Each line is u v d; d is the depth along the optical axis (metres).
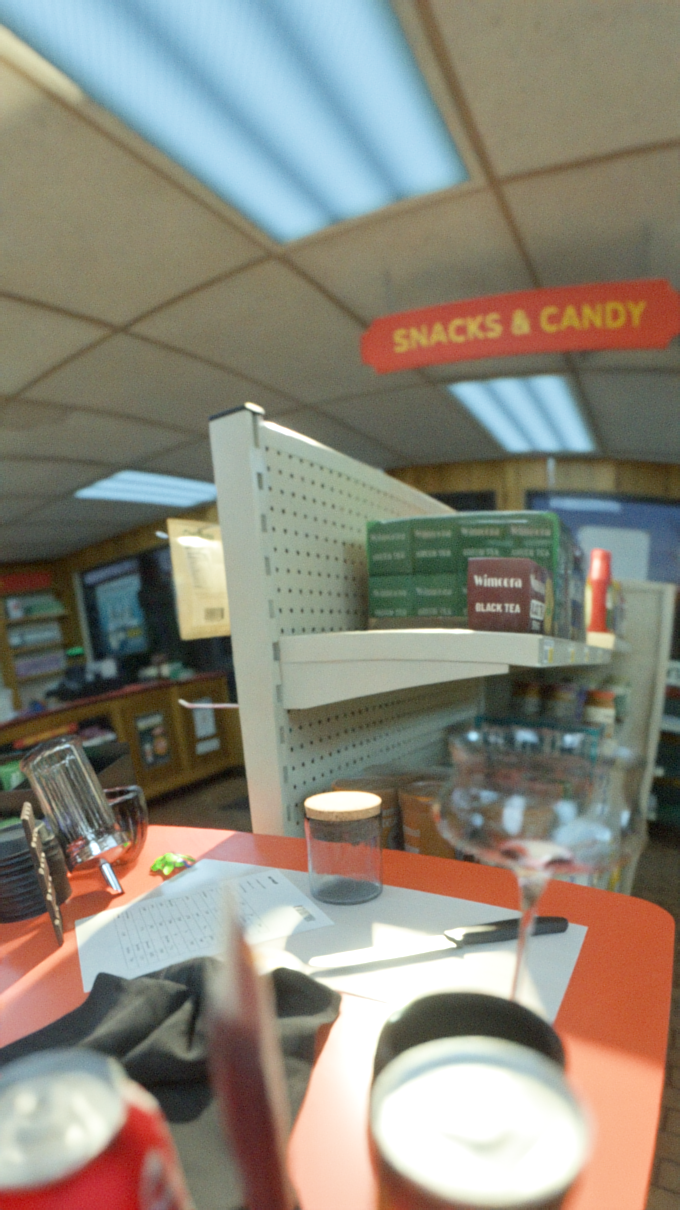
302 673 0.589
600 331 0.700
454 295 0.855
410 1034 0.242
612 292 0.613
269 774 0.675
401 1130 0.139
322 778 0.777
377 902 0.506
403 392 1.563
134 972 0.444
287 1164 0.160
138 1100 0.160
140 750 3.812
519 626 0.465
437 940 0.434
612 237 0.525
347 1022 0.374
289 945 0.455
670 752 3.009
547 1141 0.134
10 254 0.536
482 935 0.432
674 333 0.627
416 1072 0.155
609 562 0.924
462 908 0.489
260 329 1.053
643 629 1.543
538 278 0.723
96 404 1.423
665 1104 1.483
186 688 3.936
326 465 0.524
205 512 3.338
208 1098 0.314
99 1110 0.150
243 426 0.396
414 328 0.869
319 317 0.998
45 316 0.796
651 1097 0.303
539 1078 0.149
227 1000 0.111
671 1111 1.461
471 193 0.469
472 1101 0.144
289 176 0.441
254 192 0.478
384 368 0.989
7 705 3.048
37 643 4.295
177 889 0.565
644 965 0.409
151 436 1.863
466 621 0.607
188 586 0.637
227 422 0.398
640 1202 0.252
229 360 1.243
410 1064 0.153
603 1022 0.358
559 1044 0.204
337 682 0.578
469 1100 0.144
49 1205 0.132
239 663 0.595
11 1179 0.133
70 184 0.394
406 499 0.696
